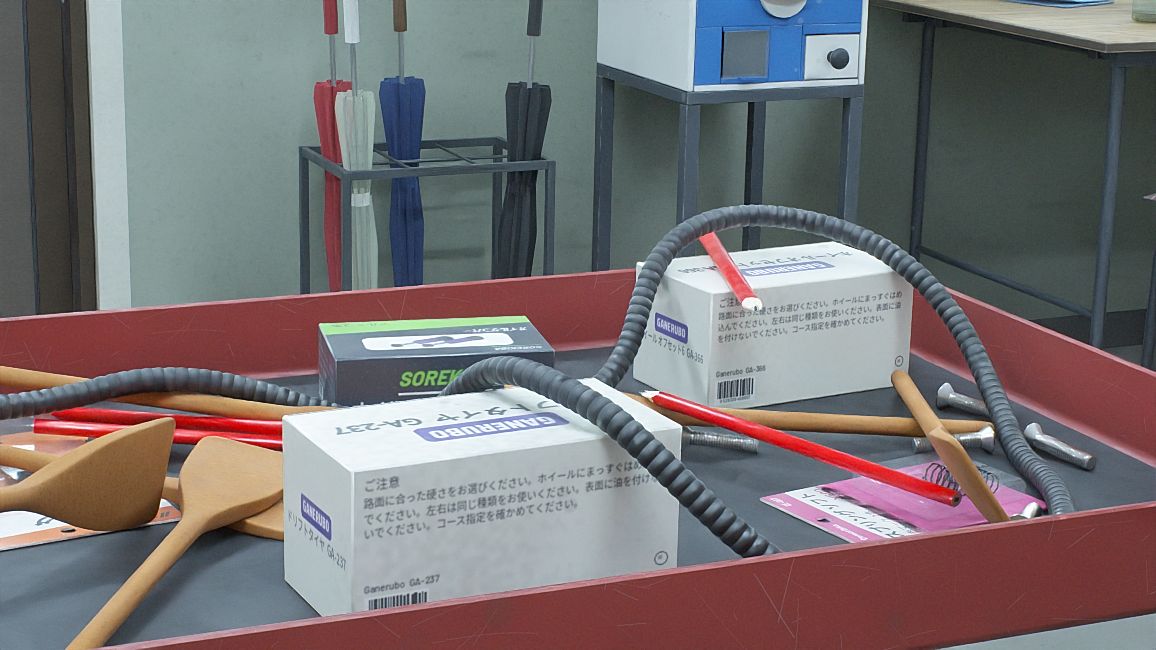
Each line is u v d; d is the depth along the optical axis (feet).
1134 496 3.223
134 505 2.953
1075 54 13.370
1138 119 13.687
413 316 3.843
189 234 11.380
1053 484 3.114
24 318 3.565
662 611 2.501
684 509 3.124
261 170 11.453
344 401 3.413
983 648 9.137
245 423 3.310
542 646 2.447
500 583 2.683
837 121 12.802
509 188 11.174
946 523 3.072
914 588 2.640
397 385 3.427
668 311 3.660
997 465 3.355
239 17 11.203
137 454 2.918
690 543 2.987
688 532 3.030
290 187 11.540
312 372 3.786
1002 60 13.165
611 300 3.995
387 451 2.623
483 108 11.875
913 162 13.087
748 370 3.607
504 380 2.819
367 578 2.594
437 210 11.914
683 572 2.499
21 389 3.590
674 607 2.506
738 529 2.652
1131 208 13.838
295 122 11.463
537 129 11.090
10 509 2.771
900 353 3.764
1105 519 2.735
